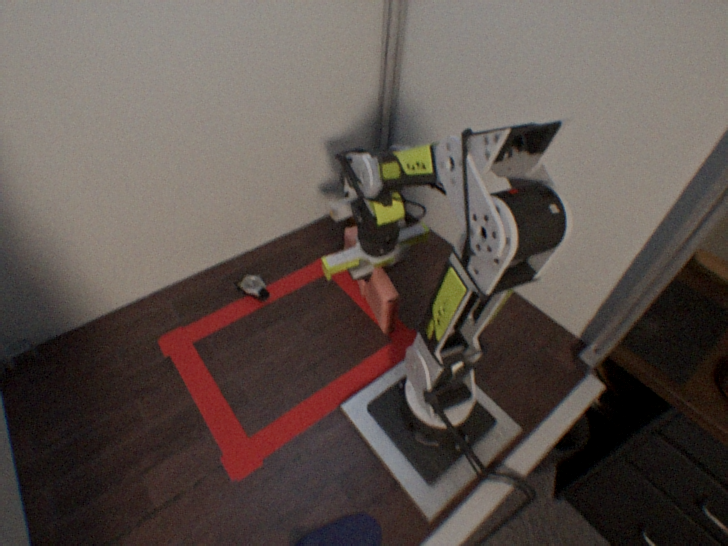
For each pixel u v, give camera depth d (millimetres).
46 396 630
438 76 742
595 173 592
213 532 512
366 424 605
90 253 661
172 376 663
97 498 534
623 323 628
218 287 802
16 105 492
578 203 633
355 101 823
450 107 751
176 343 707
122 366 672
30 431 591
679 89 471
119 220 659
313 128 797
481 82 677
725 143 459
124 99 562
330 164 882
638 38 481
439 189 476
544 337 745
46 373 658
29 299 641
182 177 685
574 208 642
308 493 548
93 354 686
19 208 559
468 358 503
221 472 563
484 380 679
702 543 946
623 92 518
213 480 555
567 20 533
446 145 327
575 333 748
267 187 811
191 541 505
